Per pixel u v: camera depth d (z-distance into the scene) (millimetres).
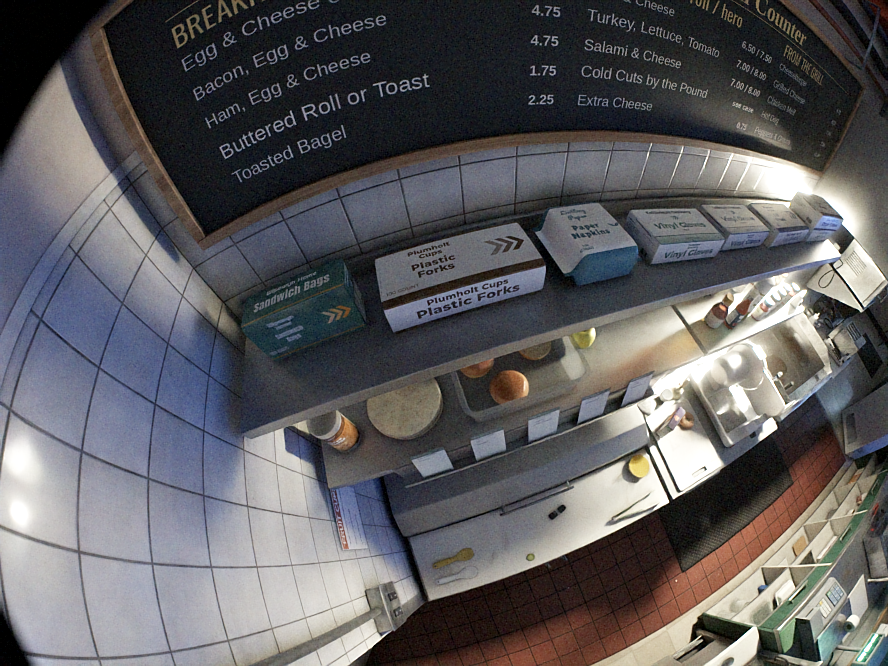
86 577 83
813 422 2324
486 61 308
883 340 2875
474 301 515
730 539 1927
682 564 1877
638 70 348
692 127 469
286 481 581
